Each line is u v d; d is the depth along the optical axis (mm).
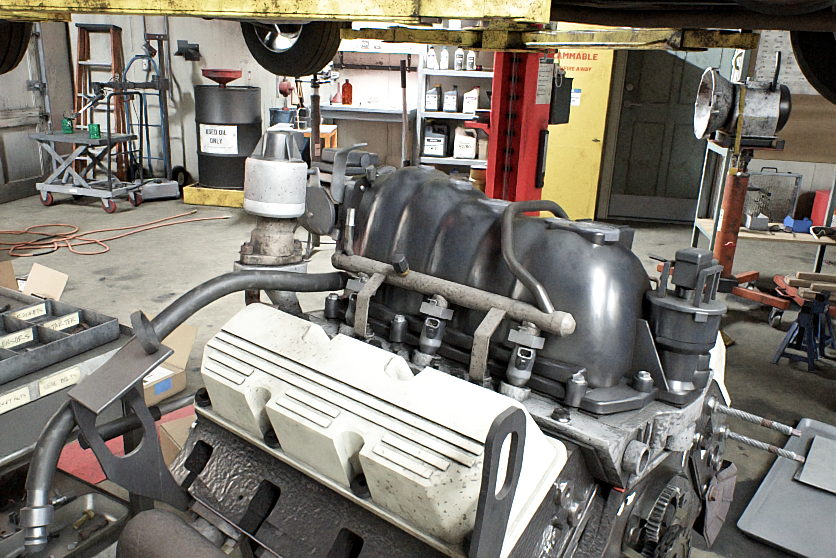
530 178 3870
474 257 732
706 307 660
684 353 674
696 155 6065
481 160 5923
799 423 2690
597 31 2932
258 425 663
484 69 6038
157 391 2696
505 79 3947
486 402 555
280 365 654
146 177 6857
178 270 4321
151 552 647
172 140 6698
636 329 687
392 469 535
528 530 554
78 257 4500
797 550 2019
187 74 6480
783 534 2087
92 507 1332
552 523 610
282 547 631
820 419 2791
